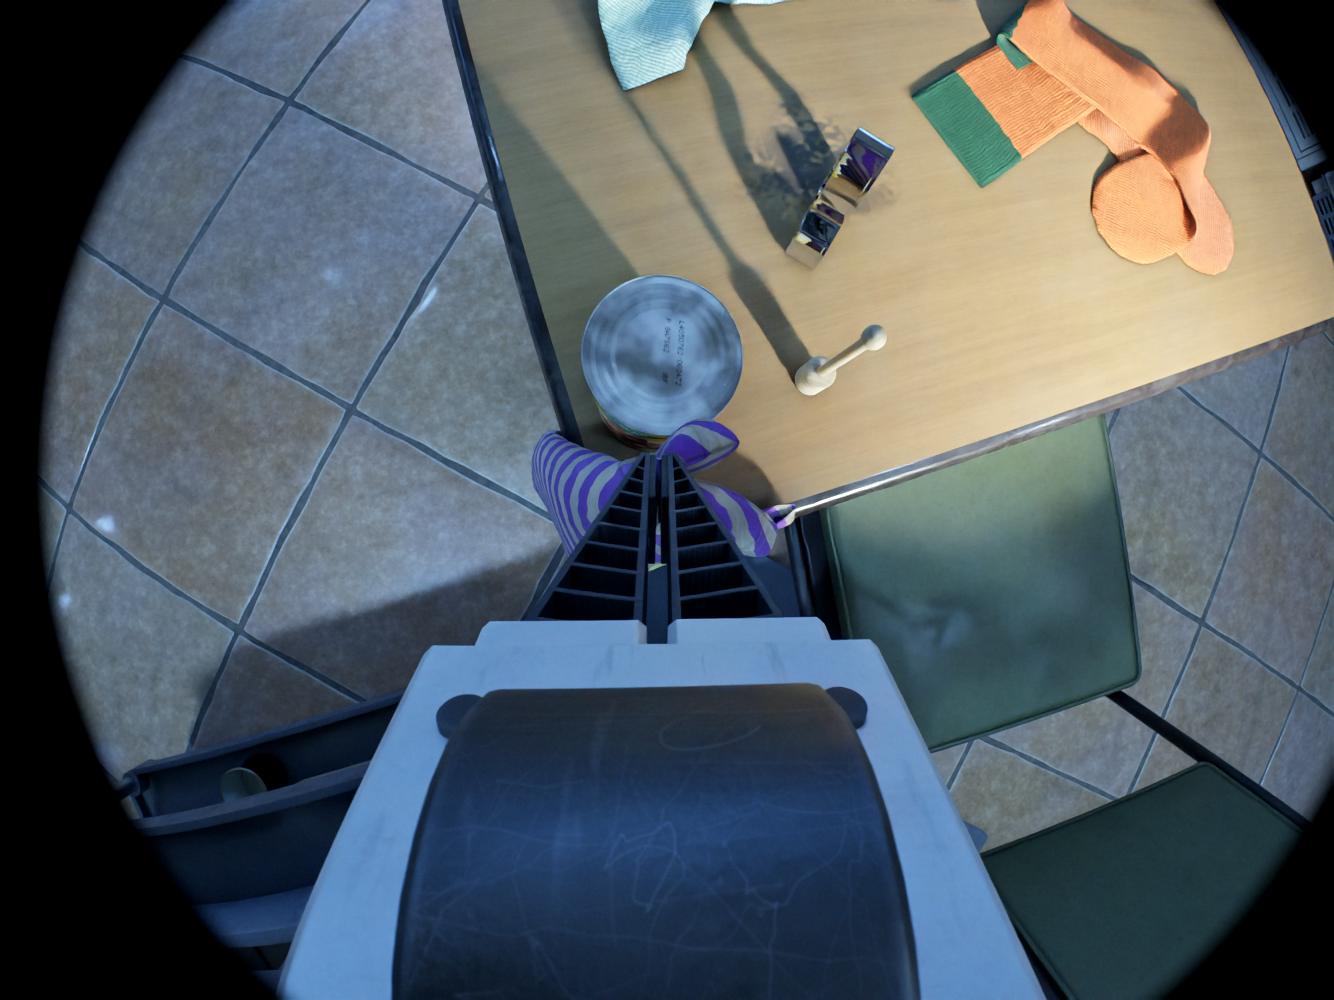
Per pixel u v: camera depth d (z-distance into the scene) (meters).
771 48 0.397
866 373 0.397
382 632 1.009
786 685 0.055
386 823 0.054
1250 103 0.469
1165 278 0.438
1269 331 0.455
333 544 1.003
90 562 0.926
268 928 0.405
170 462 0.961
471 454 1.044
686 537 0.143
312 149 1.018
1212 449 1.281
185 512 0.963
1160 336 0.435
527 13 0.372
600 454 0.263
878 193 0.403
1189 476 1.267
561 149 0.373
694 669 0.077
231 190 0.993
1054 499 0.687
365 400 1.020
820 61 0.402
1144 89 0.431
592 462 0.258
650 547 0.168
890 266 0.403
